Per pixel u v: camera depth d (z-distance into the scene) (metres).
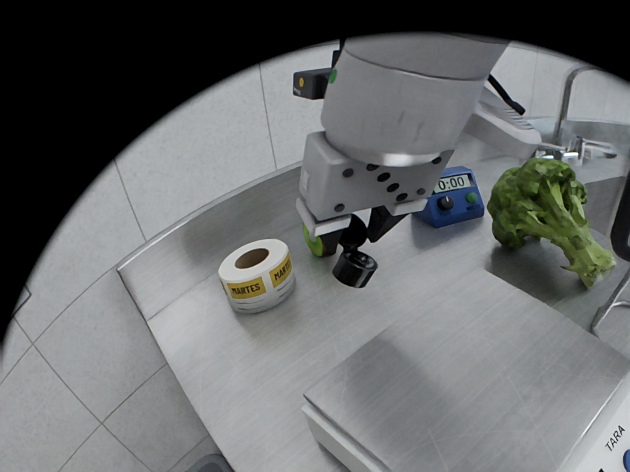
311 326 0.385
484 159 0.606
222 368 0.363
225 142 0.307
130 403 0.486
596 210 0.712
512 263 0.436
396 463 0.248
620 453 0.277
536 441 0.256
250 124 0.307
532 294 0.410
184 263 0.393
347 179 0.167
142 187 0.272
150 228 0.327
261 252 0.382
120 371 0.436
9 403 0.281
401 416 0.263
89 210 0.234
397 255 0.439
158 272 0.370
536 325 0.302
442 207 0.444
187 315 0.404
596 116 0.678
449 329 0.297
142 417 0.523
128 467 0.555
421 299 0.401
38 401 0.330
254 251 0.379
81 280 0.292
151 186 0.281
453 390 0.272
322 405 0.266
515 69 0.435
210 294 0.420
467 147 0.555
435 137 0.137
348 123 0.125
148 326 0.403
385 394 0.270
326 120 0.129
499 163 0.609
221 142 0.303
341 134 0.133
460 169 0.439
